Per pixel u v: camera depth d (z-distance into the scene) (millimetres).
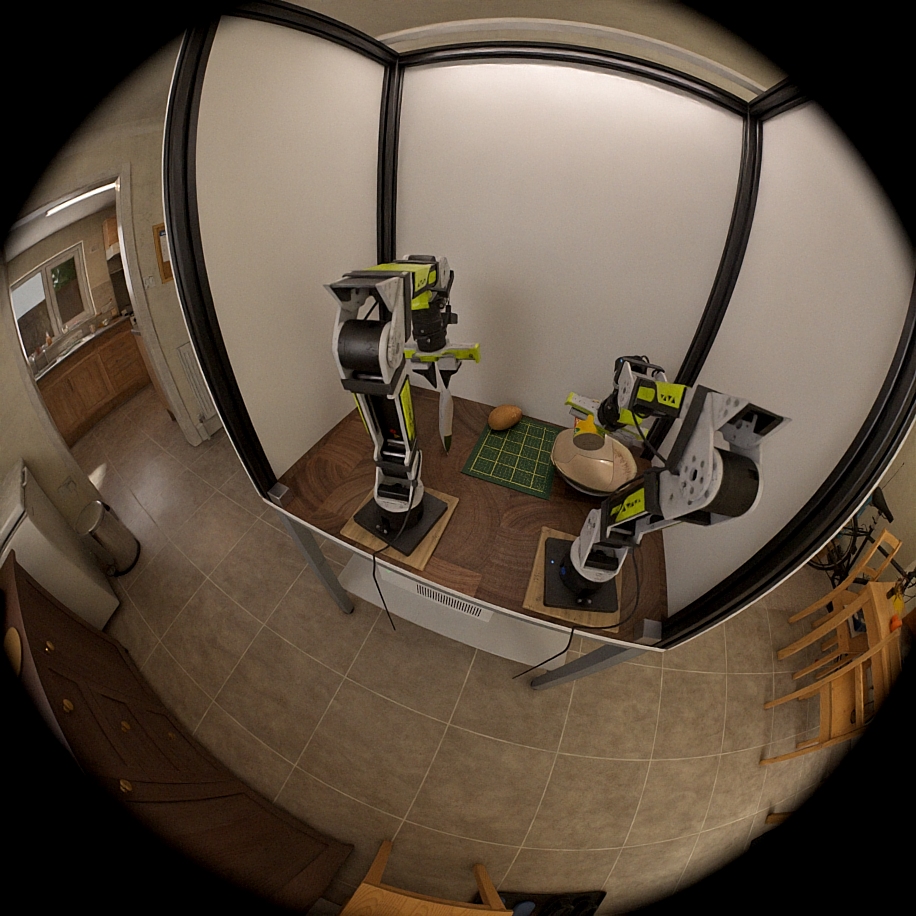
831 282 163
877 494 606
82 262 1212
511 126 448
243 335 453
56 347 1246
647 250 526
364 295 321
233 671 837
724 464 185
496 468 737
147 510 1316
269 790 495
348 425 828
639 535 380
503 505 654
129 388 2211
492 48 285
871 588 366
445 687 947
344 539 556
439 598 964
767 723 560
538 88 360
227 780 406
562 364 785
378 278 278
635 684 926
